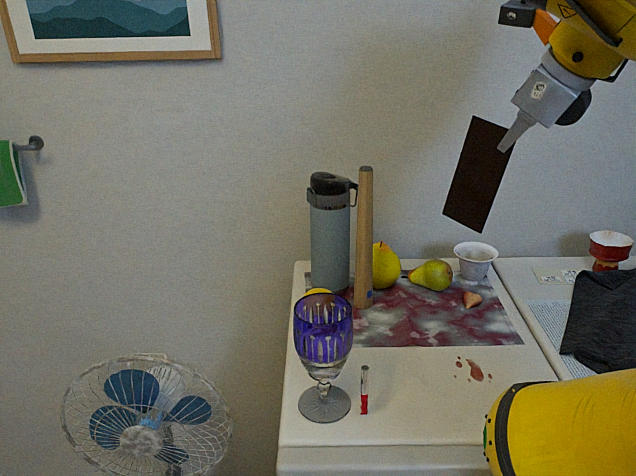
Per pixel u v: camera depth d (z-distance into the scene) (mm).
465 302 1065
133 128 1208
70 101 1181
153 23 1091
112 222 1313
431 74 1151
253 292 1401
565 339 959
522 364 909
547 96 667
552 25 655
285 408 829
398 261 1114
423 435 774
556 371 903
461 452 746
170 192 1277
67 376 1532
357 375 893
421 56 1134
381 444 767
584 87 659
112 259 1360
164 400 1226
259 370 1518
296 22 1106
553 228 1313
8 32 1097
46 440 1646
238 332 1459
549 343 959
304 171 1251
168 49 1113
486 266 1102
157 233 1326
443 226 1312
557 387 448
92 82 1163
